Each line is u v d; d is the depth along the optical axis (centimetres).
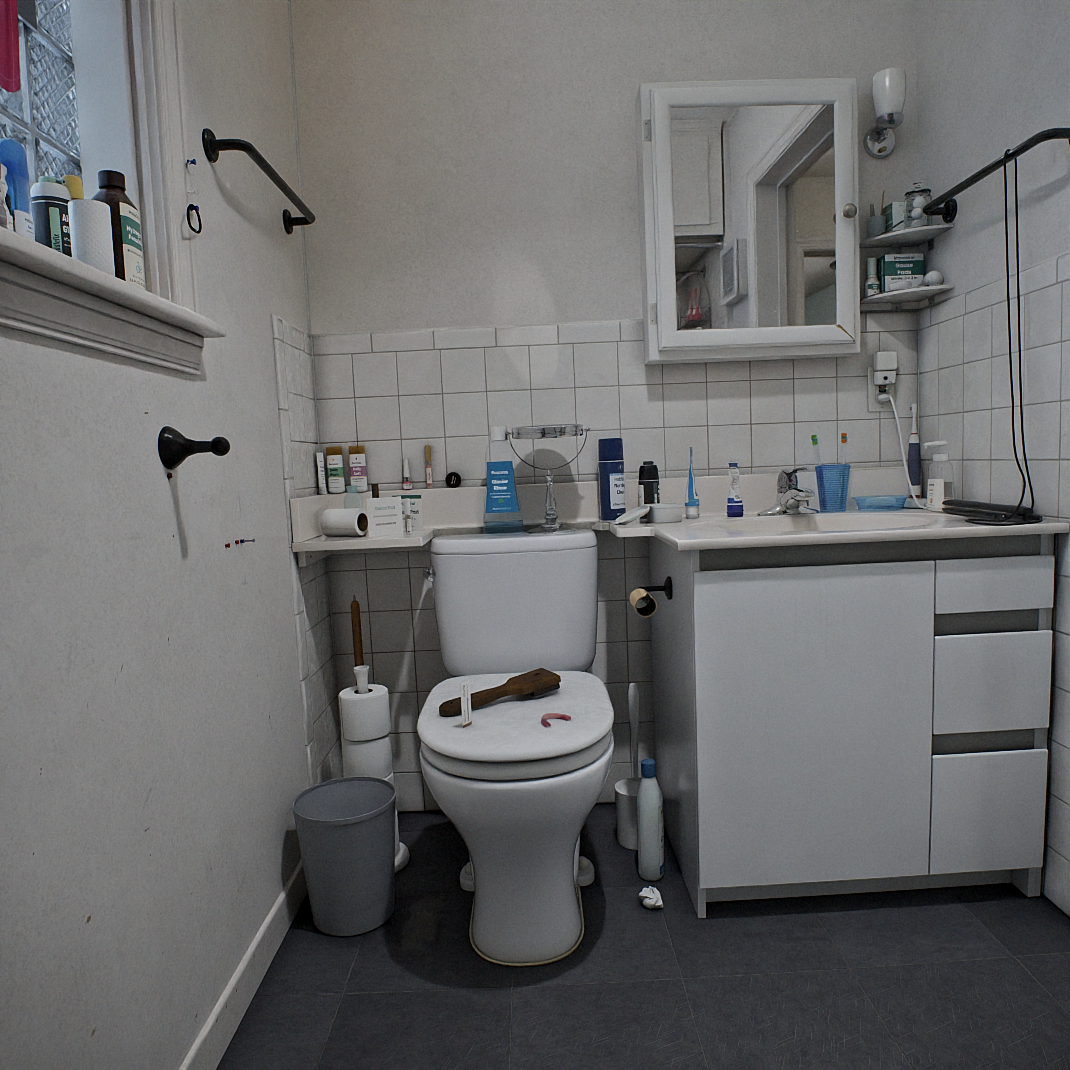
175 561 115.3
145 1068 98.2
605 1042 120.0
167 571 112.6
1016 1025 118.0
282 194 174.9
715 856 148.4
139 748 102.1
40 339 84.6
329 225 189.6
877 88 180.2
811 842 148.3
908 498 191.3
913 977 130.9
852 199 179.8
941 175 178.9
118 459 100.3
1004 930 142.1
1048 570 143.1
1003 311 157.2
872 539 140.3
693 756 150.2
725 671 144.6
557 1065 115.7
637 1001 129.0
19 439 80.4
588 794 131.1
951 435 179.9
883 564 142.8
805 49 186.1
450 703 144.0
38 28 103.6
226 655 132.7
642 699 202.1
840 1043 117.0
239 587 140.1
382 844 151.9
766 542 140.2
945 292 180.4
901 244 188.7
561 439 194.9
